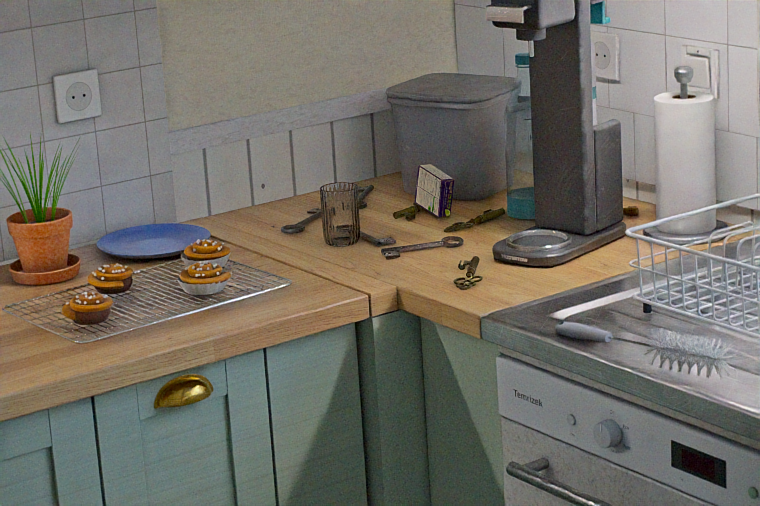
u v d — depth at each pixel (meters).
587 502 2.696
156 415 2.875
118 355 2.796
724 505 2.542
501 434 2.960
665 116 3.133
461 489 3.085
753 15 3.117
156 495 2.904
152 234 3.395
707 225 3.180
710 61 3.218
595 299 2.912
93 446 2.812
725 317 2.734
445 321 2.949
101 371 2.749
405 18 3.711
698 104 3.115
